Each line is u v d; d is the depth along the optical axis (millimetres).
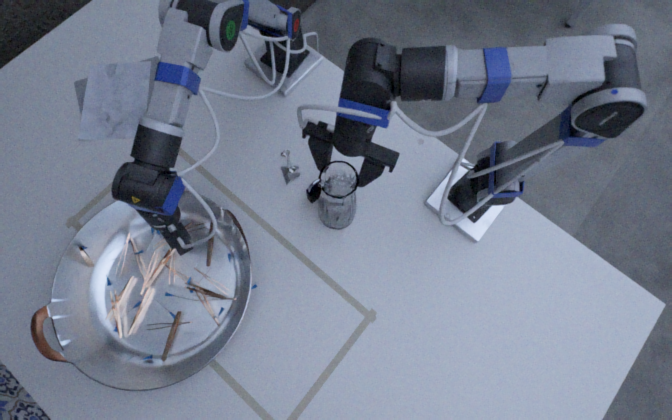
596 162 1750
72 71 870
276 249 750
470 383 680
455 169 431
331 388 675
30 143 814
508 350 697
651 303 726
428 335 704
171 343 682
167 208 500
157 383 611
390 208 778
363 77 377
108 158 805
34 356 685
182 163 803
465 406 668
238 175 797
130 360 669
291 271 737
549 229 768
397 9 2008
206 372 680
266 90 860
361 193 787
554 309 721
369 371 684
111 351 670
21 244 747
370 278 734
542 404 671
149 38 900
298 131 830
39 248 745
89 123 826
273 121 836
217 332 695
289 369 683
